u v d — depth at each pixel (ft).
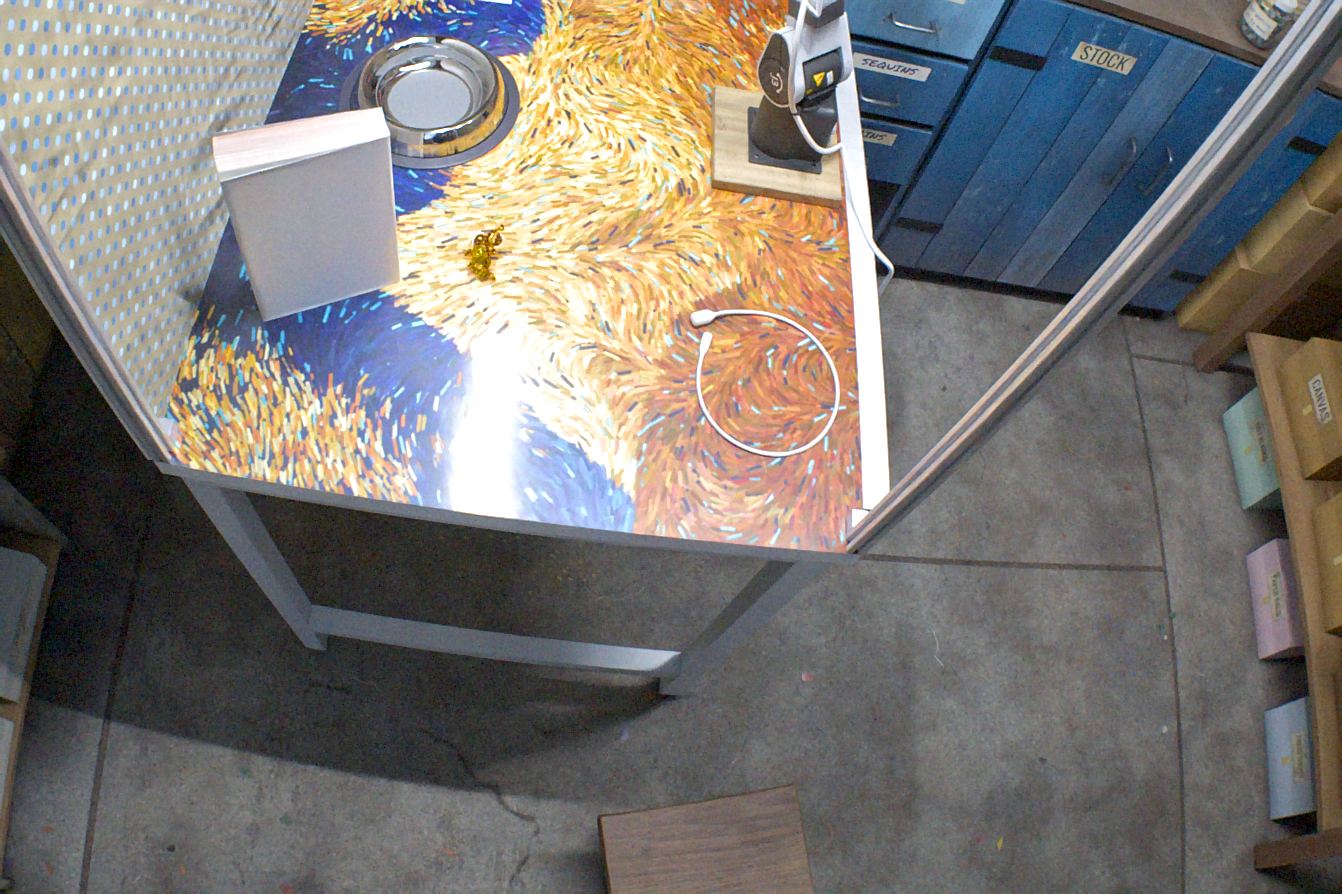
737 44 4.144
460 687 5.466
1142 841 5.315
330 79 3.749
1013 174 6.164
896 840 5.255
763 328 3.412
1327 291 6.888
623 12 4.154
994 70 5.392
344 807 4.993
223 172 2.544
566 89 3.868
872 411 3.311
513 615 5.737
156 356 2.817
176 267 2.899
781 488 3.111
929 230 6.761
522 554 5.942
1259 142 1.303
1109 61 5.182
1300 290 6.238
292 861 4.774
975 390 6.985
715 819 4.472
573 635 5.722
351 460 2.967
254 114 3.456
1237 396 7.334
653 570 5.998
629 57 4.010
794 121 3.544
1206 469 6.908
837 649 5.867
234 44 3.084
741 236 3.604
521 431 3.096
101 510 5.648
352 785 5.068
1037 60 5.262
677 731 5.493
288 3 3.605
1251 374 7.495
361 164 2.721
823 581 6.093
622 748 5.402
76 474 5.737
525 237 3.475
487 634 4.961
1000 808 5.403
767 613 3.813
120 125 2.310
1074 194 6.262
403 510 2.981
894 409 6.811
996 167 6.125
